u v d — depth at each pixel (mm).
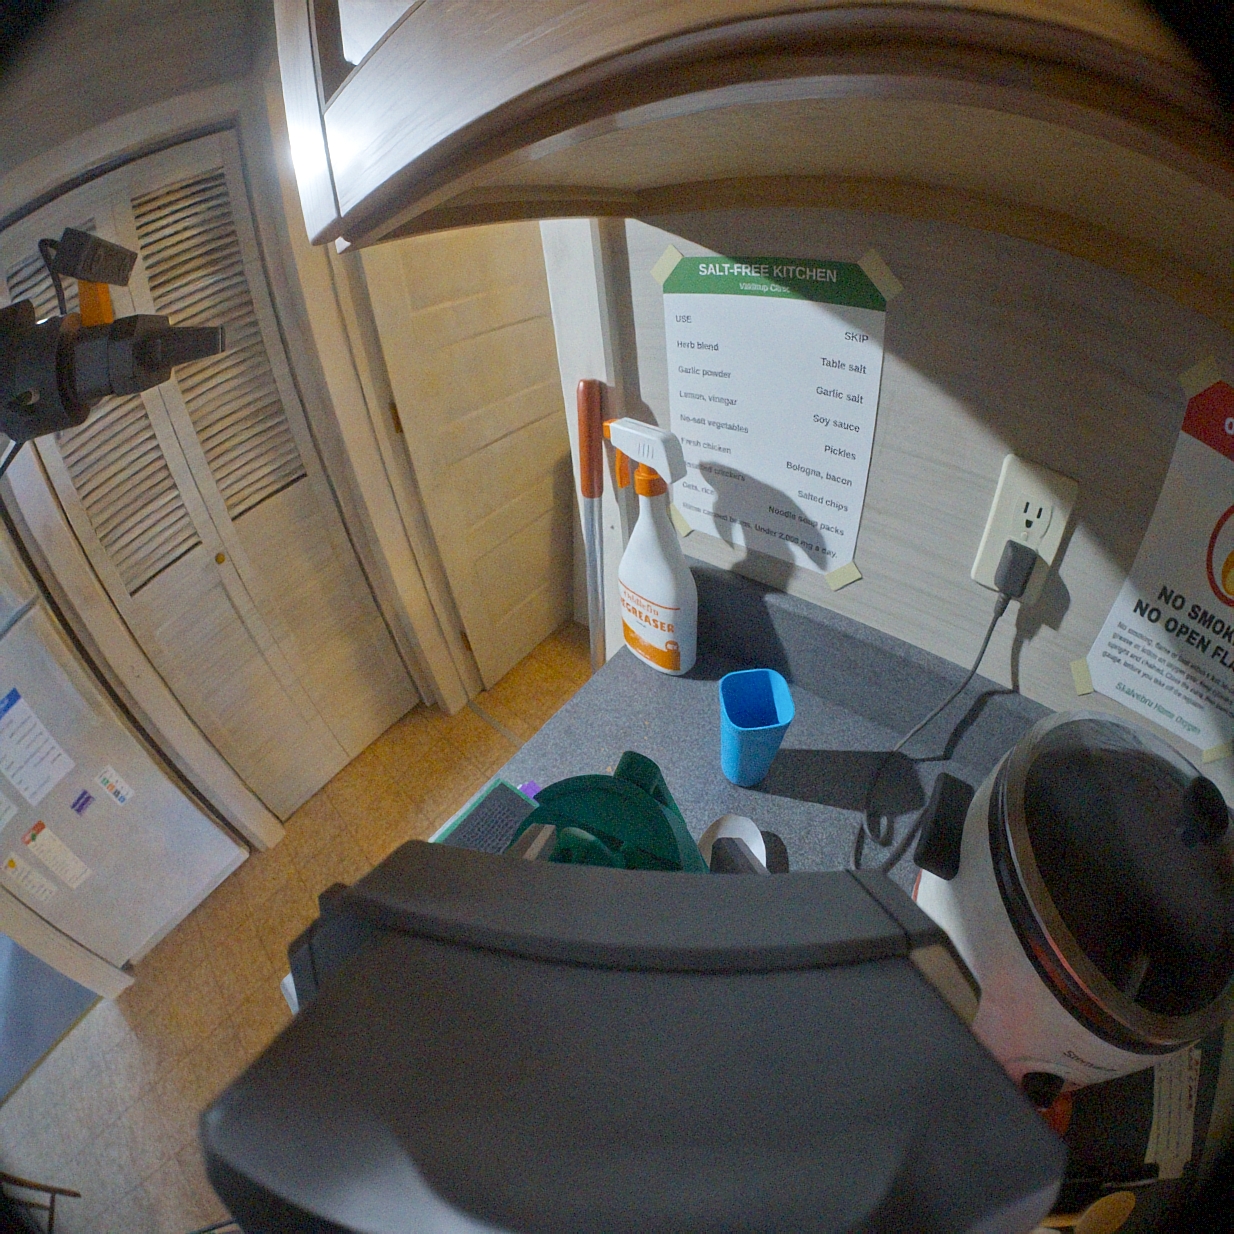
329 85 111
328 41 95
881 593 414
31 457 511
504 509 1631
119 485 770
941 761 416
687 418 463
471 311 1235
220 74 450
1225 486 123
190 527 971
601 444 517
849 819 396
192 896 1143
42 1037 555
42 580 649
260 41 427
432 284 1103
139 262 585
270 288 902
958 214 195
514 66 75
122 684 866
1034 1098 130
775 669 538
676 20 51
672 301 397
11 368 124
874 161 180
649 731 510
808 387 360
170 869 1022
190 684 1075
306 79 109
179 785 1052
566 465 1816
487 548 1626
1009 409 249
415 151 110
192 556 991
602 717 532
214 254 742
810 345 338
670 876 73
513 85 79
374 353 1091
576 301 447
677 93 75
